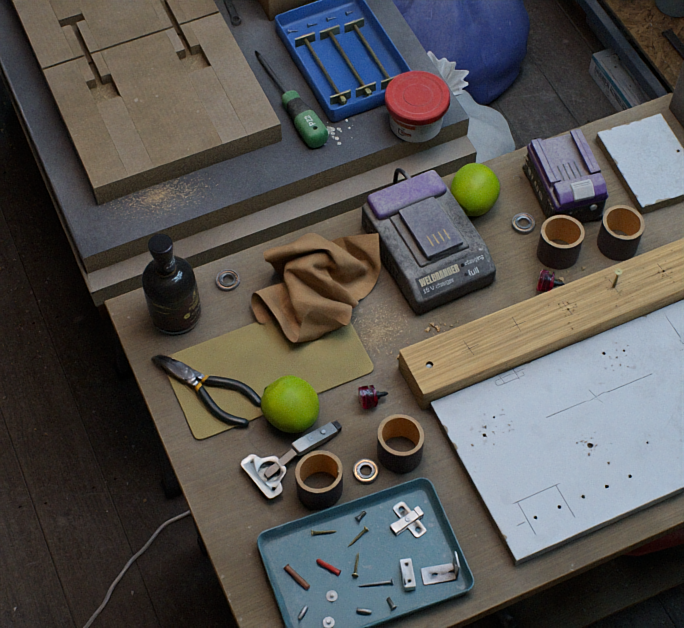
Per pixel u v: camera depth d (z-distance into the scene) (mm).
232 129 1809
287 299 1665
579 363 1601
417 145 1865
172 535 2378
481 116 2594
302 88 1898
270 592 1468
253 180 1809
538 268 1697
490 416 1563
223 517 1517
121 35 1906
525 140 2861
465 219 1677
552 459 1532
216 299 1677
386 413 1587
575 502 1503
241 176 1813
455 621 1448
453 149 1883
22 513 2404
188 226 1786
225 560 1489
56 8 1936
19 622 2294
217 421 1580
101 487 2430
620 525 1506
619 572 2060
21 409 2520
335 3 1969
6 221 2763
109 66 1874
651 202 1730
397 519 1510
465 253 1648
